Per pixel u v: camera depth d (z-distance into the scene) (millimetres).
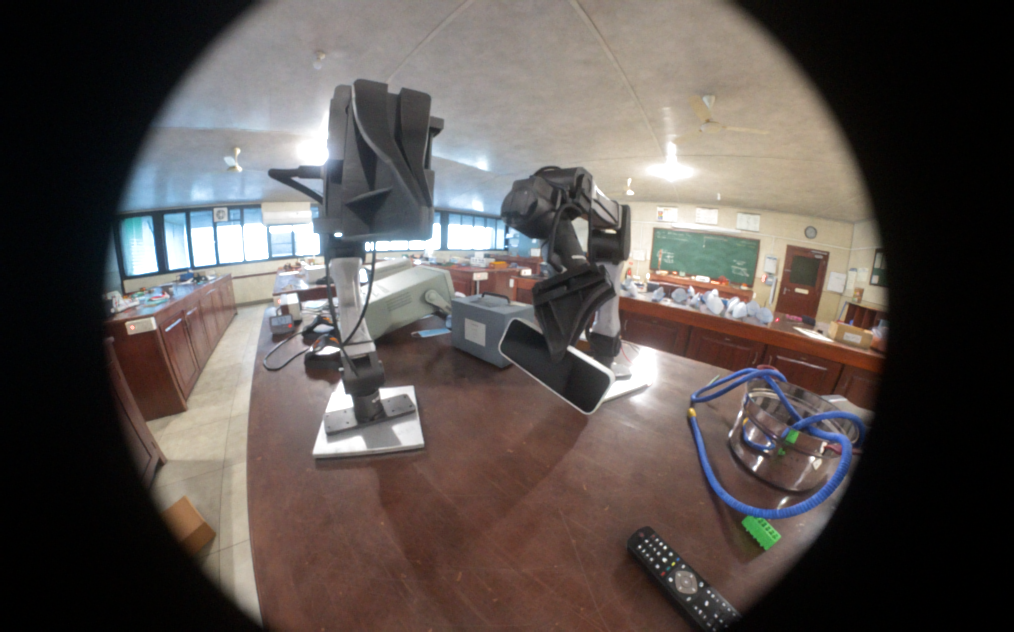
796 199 2928
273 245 4830
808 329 1227
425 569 212
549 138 3315
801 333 1126
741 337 1410
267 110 1809
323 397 531
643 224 6678
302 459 341
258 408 437
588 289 295
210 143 1922
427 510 298
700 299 2096
